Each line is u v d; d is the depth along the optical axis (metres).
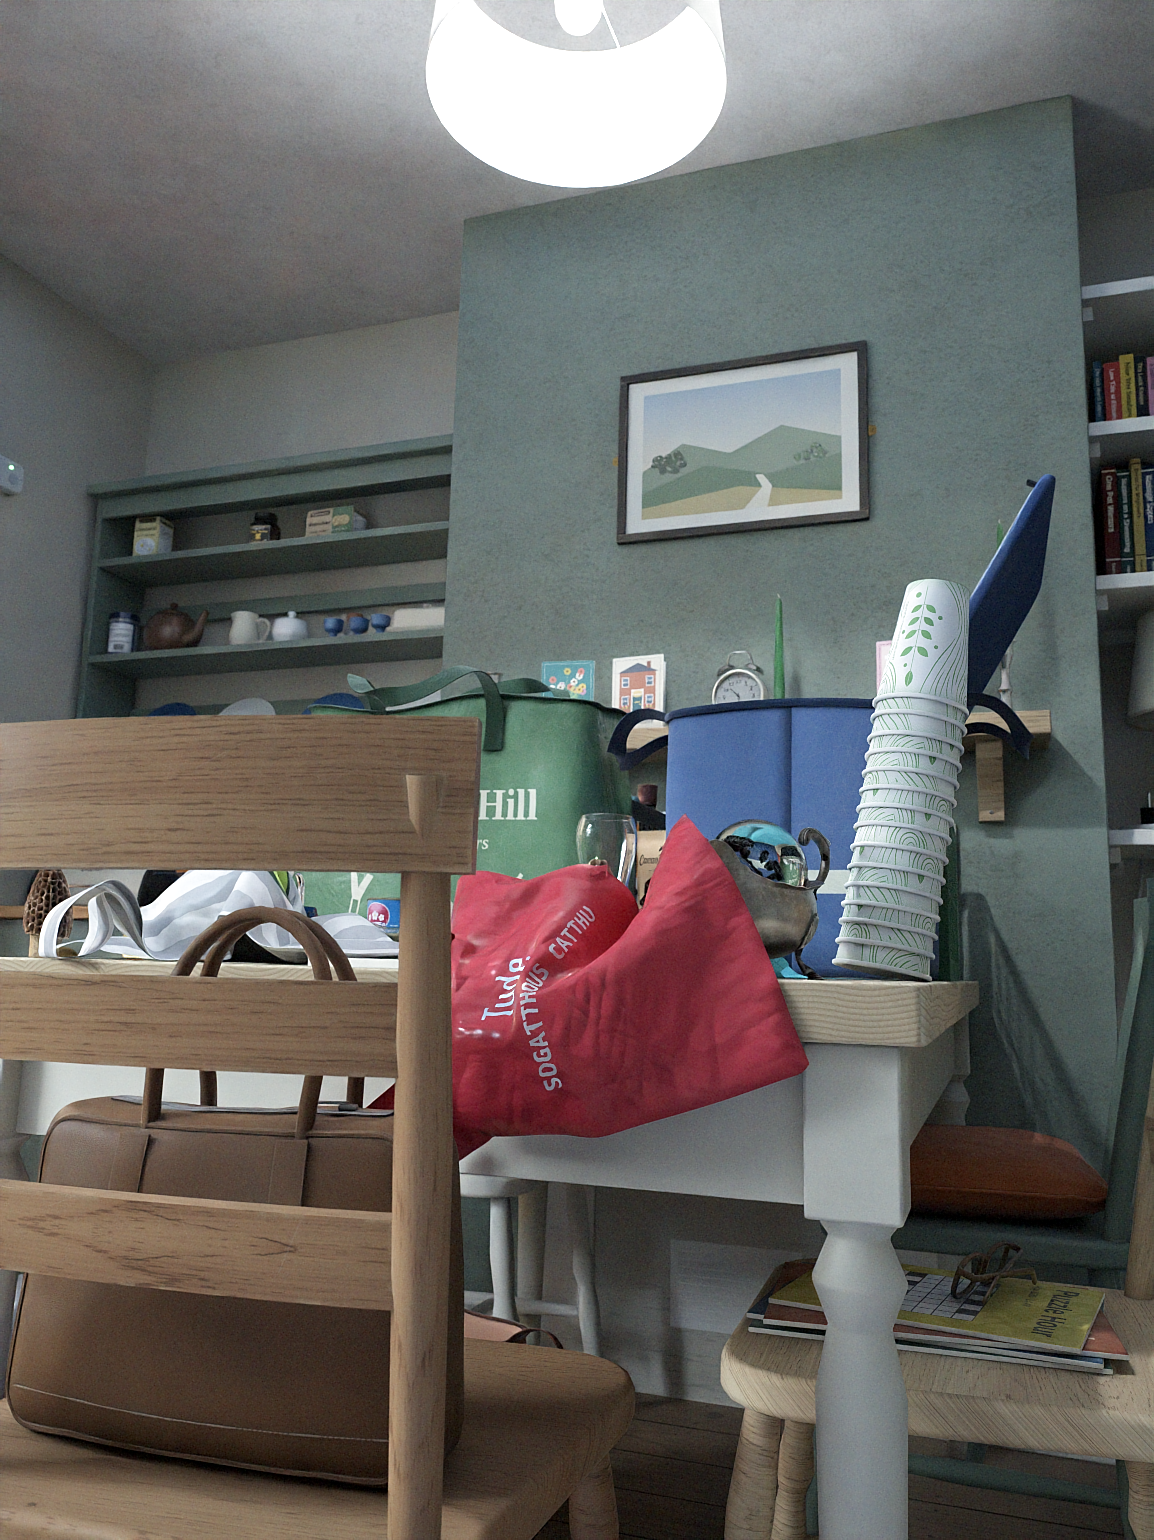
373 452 2.830
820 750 1.197
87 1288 0.739
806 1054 0.795
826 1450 0.760
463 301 2.687
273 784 0.609
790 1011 0.786
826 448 2.330
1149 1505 1.129
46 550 3.018
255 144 2.498
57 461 3.064
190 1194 0.733
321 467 2.907
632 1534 1.603
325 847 0.600
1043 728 1.968
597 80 1.693
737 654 2.326
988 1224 1.488
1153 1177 1.172
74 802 0.631
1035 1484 1.384
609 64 1.691
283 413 3.247
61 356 3.089
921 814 0.956
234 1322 0.703
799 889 0.884
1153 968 1.427
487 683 1.473
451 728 0.607
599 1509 0.890
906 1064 0.817
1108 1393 0.888
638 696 2.260
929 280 2.324
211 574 3.148
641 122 1.666
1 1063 1.019
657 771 2.340
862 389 2.315
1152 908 1.426
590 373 2.544
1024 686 2.134
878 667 2.125
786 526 2.324
